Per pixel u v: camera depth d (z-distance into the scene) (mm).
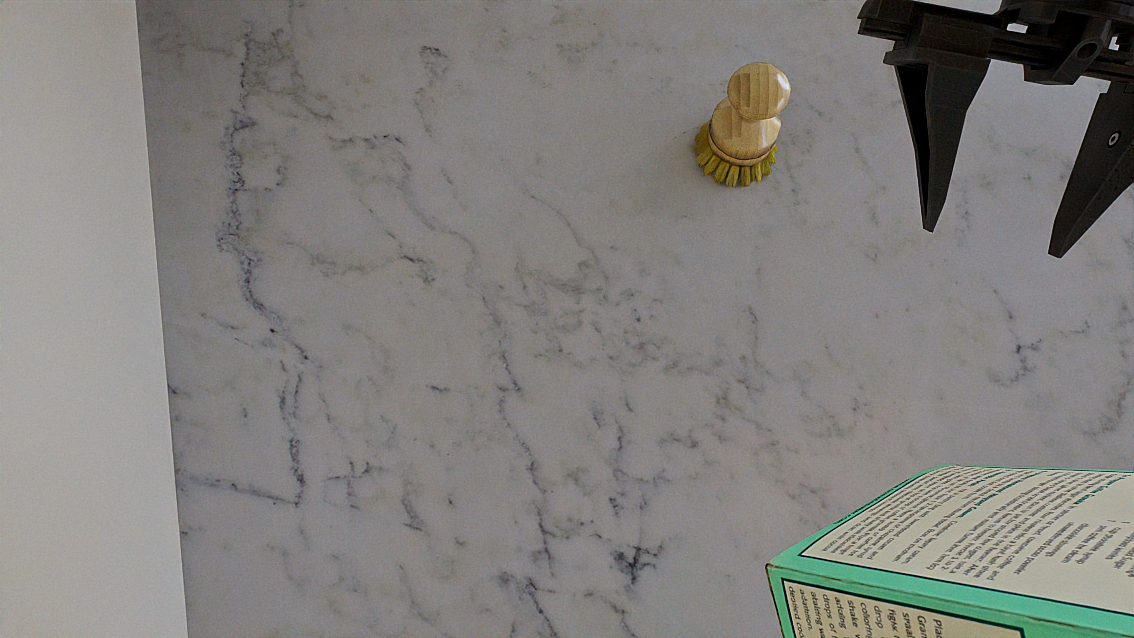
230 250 608
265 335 586
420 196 623
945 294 598
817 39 671
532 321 590
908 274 603
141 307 560
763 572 534
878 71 661
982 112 649
